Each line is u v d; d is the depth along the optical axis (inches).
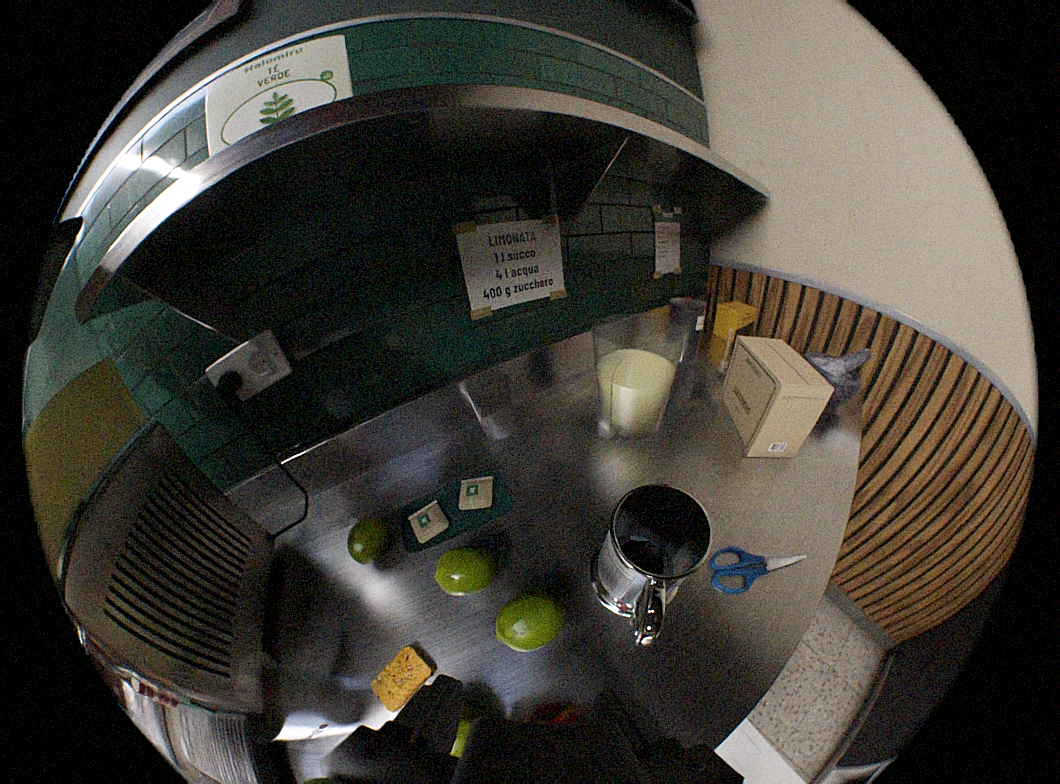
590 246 18.05
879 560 10.91
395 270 12.62
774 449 10.99
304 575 9.60
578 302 20.19
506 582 9.55
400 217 11.21
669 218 20.12
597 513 11.71
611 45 8.24
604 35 7.47
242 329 8.63
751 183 12.48
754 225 19.10
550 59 8.29
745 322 22.58
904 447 9.25
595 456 14.77
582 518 11.65
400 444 16.99
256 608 6.38
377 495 14.51
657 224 19.82
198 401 8.24
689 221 21.77
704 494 11.04
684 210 20.67
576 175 11.79
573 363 21.66
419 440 17.67
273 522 12.71
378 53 4.63
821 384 8.07
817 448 10.56
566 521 11.67
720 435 13.88
